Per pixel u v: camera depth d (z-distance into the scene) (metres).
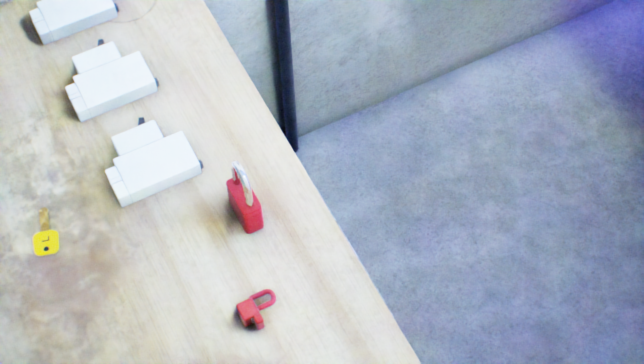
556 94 2.093
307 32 1.797
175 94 1.053
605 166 2.003
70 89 1.037
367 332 0.916
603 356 1.803
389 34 1.919
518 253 1.908
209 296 0.936
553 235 1.927
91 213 0.982
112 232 0.971
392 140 2.041
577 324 1.834
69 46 1.087
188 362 0.904
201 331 0.919
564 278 1.881
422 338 1.824
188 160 0.992
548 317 1.842
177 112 1.042
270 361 0.903
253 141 1.022
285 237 0.966
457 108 2.078
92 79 1.043
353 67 1.947
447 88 2.104
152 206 0.985
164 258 0.957
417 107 2.081
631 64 2.130
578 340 1.819
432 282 1.880
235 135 1.026
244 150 1.017
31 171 1.008
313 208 0.982
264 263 0.953
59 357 0.908
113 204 0.987
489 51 2.136
